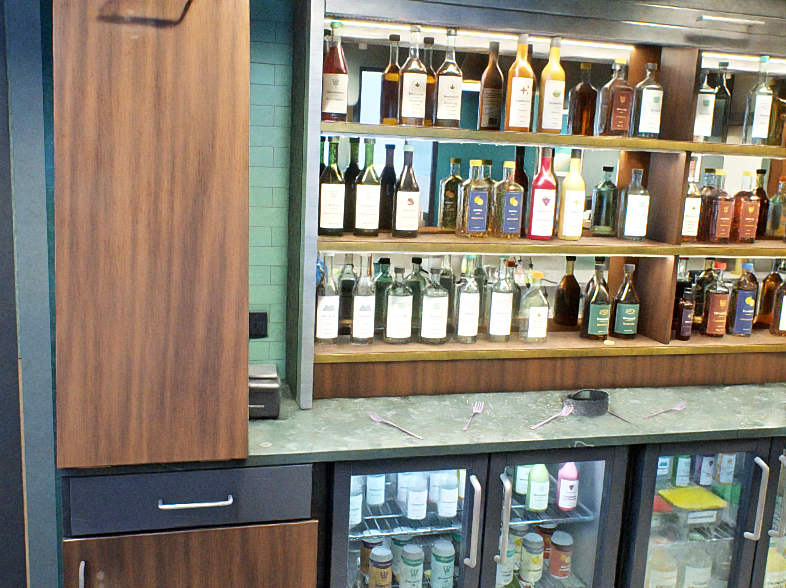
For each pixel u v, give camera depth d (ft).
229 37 5.978
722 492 8.608
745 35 7.847
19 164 7.315
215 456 6.118
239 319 6.110
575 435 7.075
